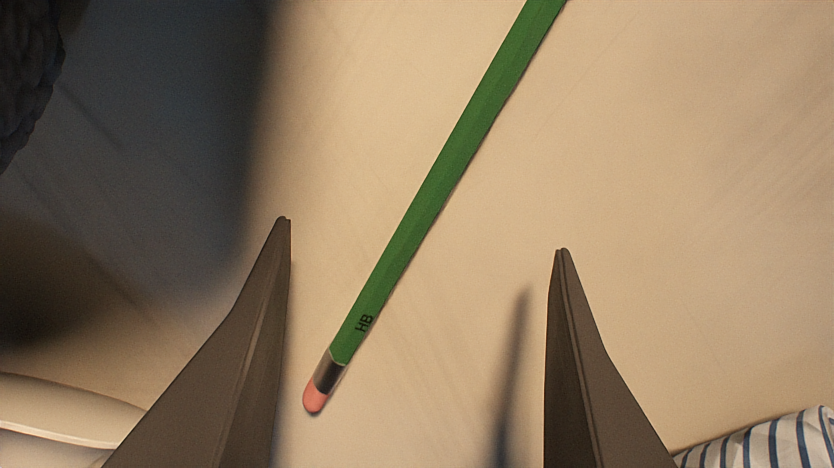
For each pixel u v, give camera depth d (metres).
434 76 0.201
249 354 0.166
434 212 0.215
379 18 0.194
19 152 0.228
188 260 0.245
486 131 0.200
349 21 0.195
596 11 0.187
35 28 0.176
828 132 0.198
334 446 0.288
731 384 0.250
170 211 0.235
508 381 0.260
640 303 0.235
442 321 0.248
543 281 0.235
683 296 0.232
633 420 0.162
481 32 0.193
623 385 0.168
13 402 0.220
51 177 0.232
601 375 0.170
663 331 0.241
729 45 0.188
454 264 0.234
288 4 0.194
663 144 0.205
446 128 0.209
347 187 0.223
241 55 0.203
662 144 0.205
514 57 0.187
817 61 0.188
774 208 0.212
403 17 0.193
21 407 0.219
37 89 0.179
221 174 0.225
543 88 0.200
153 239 0.241
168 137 0.220
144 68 0.209
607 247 0.225
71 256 0.249
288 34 0.199
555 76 0.198
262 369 0.177
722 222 0.216
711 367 0.247
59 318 0.265
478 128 0.199
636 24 0.188
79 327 0.267
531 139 0.208
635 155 0.208
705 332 0.239
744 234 0.218
